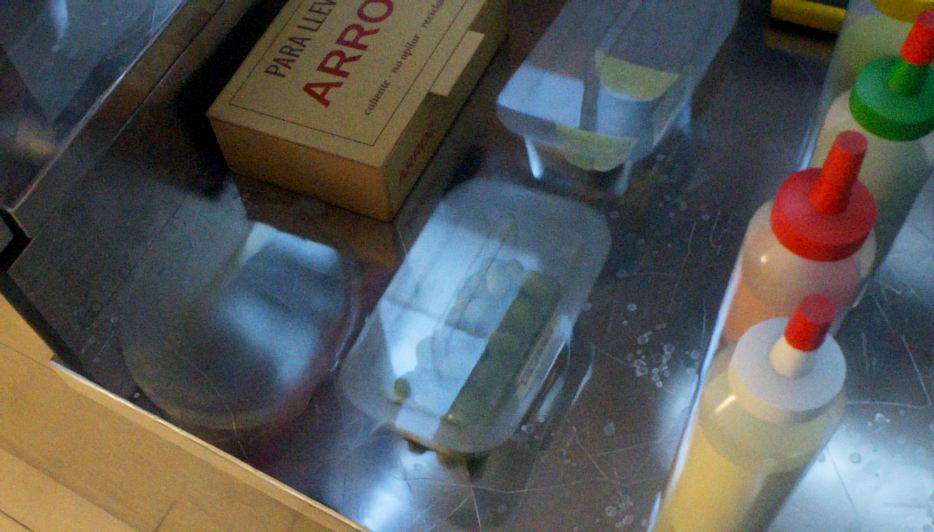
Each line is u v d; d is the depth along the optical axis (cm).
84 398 72.8
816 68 61.9
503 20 67.7
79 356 65.1
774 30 64.2
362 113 61.2
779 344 35.4
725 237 57.6
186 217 68.8
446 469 54.8
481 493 53.6
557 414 54.8
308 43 65.5
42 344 63.8
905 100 40.3
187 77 64.2
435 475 54.8
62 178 57.9
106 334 65.4
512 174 63.6
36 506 163.6
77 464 117.1
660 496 51.2
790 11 62.6
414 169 63.9
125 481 104.0
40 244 58.8
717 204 58.8
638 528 50.7
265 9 68.5
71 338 65.1
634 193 60.6
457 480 54.3
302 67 64.5
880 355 51.8
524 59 68.2
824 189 37.8
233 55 67.5
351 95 62.2
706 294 56.1
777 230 40.2
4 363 80.5
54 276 61.0
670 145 61.7
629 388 54.5
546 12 69.9
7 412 111.5
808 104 60.7
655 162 61.4
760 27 64.6
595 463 52.9
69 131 57.4
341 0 66.7
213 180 69.8
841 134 35.9
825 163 37.1
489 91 67.5
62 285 62.1
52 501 163.4
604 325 56.8
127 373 63.5
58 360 65.3
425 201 64.3
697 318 55.5
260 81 64.8
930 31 37.3
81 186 59.7
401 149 60.7
